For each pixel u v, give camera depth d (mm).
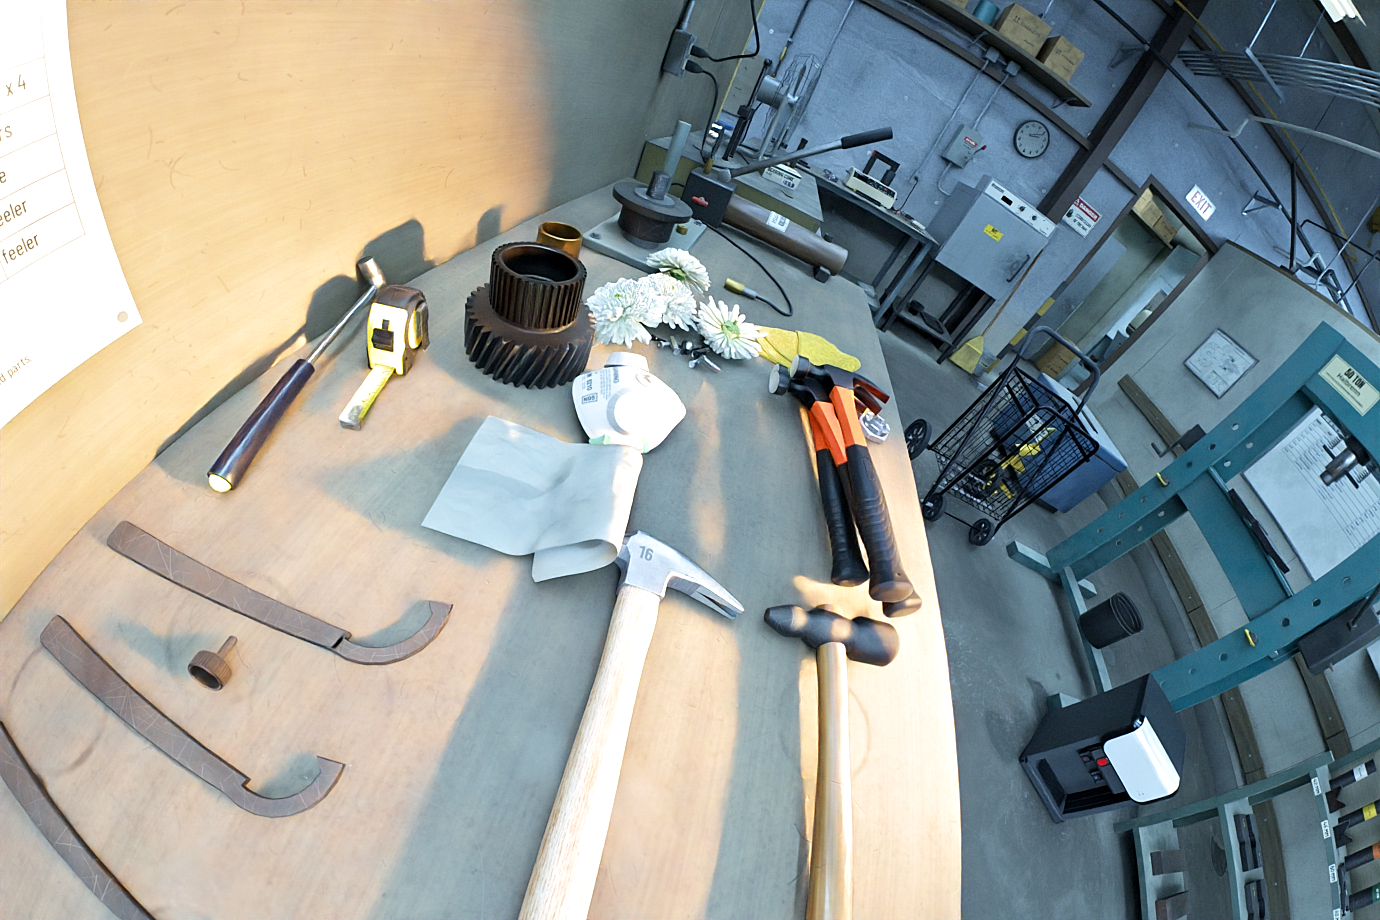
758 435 499
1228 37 1425
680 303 558
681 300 552
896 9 2406
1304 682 1212
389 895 157
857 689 326
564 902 167
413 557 278
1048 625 1866
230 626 204
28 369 124
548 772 225
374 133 312
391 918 150
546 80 506
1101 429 2464
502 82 430
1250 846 681
